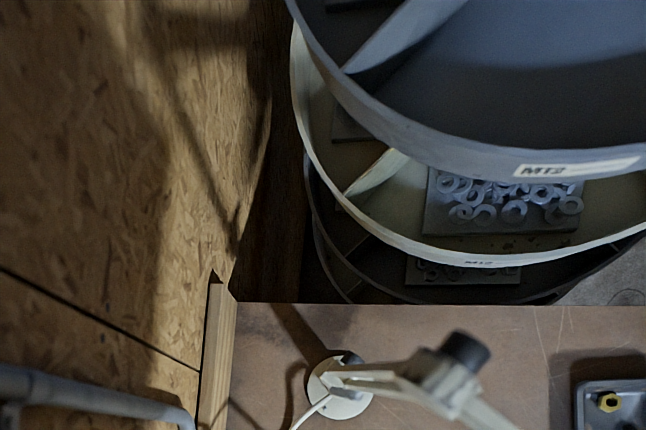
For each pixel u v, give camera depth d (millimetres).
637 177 662
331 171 749
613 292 1455
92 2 373
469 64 504
